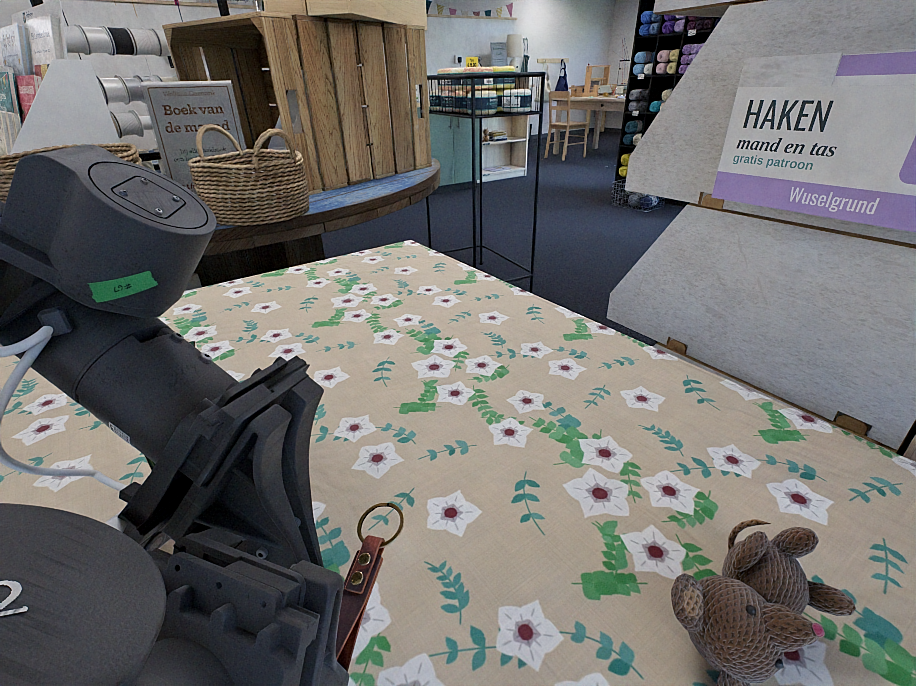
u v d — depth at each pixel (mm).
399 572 377
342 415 555
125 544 106
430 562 384
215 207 1099
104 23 3409
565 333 717
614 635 332
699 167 650
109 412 233
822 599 318
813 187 510
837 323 570
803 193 519
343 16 1284
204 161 1180
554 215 4037
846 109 469
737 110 549
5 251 208
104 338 233
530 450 495
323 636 177
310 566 188
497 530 410
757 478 455
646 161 713
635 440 505
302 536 274
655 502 432
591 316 2346
